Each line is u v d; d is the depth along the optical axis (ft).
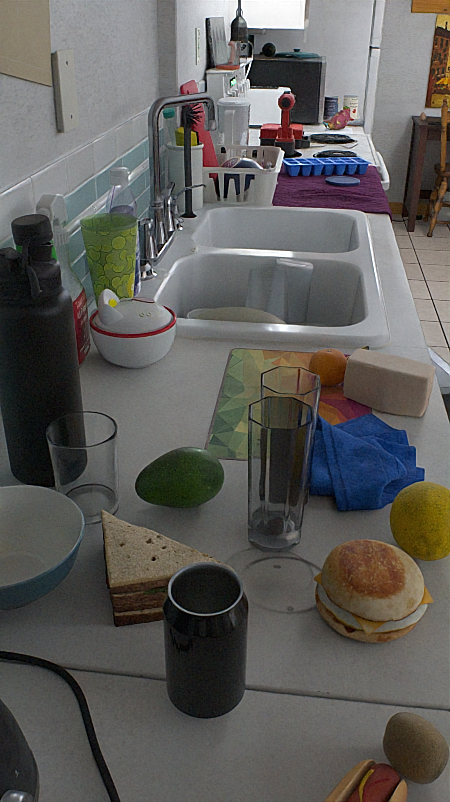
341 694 1.934
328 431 2.868
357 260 5.061
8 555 2.363
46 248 2.405
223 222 6.364
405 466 2.877
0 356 2.462
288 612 2.197
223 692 1.796
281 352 3.837
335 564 2.131
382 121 17.200
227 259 5.142
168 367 3.666
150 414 3.245
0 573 2.289
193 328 3.976
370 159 8.854
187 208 5.989
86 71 4.182
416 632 2.130
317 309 5.215
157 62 5.949
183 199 6.120
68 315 2.479
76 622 2.147
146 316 3.511
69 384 2.575
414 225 16.673
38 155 3.563
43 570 2.305
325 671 2.001
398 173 17.750
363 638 2.053
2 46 3.024
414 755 1.638
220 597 1.903
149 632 2.118
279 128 8.622
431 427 3.179
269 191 6.458
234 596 1.871
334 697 1.934
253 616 2.180
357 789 1.601
